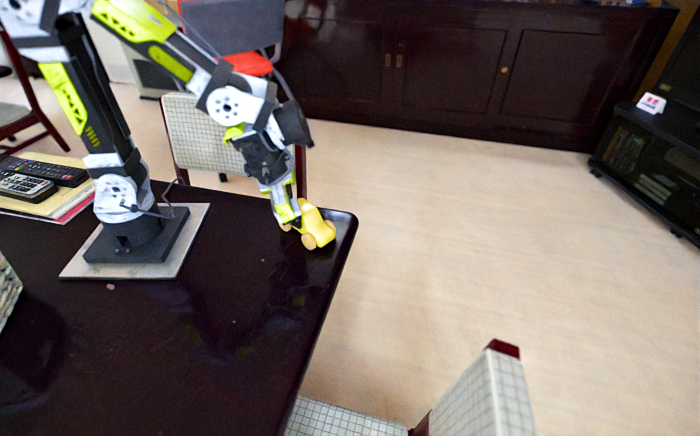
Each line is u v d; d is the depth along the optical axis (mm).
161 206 734
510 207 1664
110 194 584
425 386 1048
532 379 1060
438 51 1912
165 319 560
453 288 1315
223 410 457
